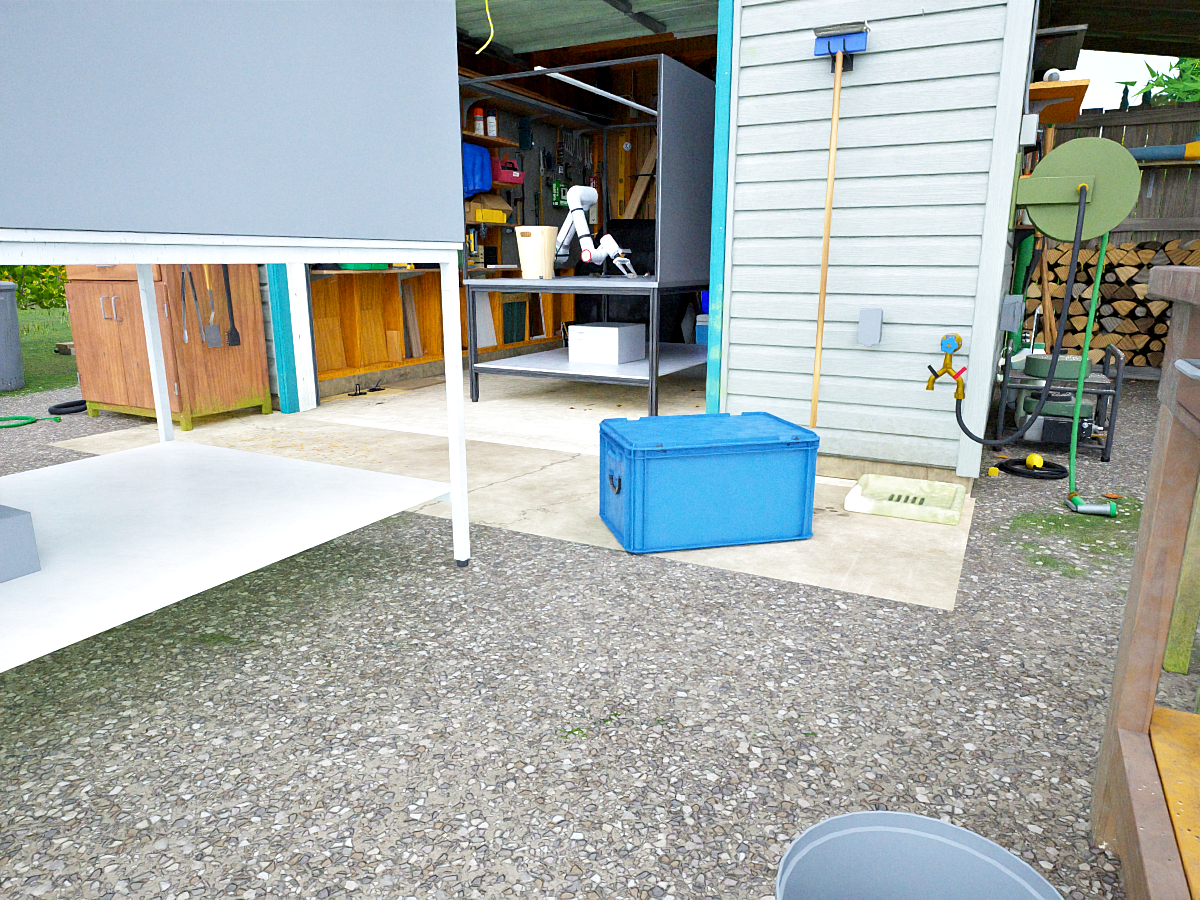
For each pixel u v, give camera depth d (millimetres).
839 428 3039
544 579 2110
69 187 1165
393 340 5454
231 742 1393
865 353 2933
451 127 1912
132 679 1602
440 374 5904
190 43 1305
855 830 848
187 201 1333
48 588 1482
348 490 2118
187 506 1979
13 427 4038
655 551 2301
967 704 1513
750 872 1097
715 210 3037
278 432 3918
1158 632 1043
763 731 1427
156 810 1219
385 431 3941
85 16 1157
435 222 1900
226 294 4006
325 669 1644
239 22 1380
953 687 1574
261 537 1758
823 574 2143
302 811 1218
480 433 3895
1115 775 1052
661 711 1491
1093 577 2120
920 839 842
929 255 2754
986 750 1370
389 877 1083
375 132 1695
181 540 1738
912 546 2353
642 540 2282
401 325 5464
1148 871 831
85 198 1187
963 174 2663
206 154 1354
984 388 2753
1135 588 1081
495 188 6190
